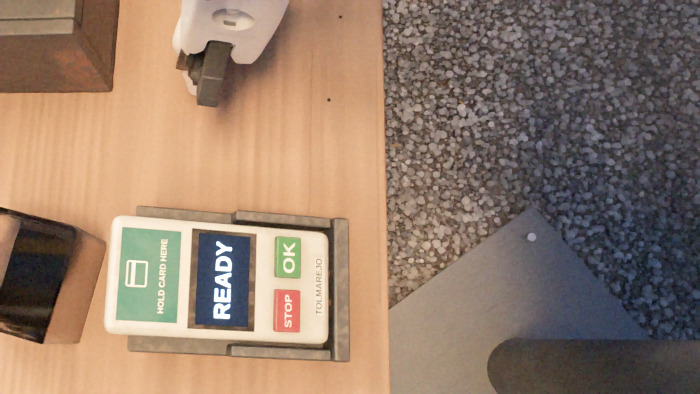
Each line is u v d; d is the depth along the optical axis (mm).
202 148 491
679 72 1346
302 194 472
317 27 501
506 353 1179
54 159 507
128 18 527
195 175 487
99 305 475
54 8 418
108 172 498
